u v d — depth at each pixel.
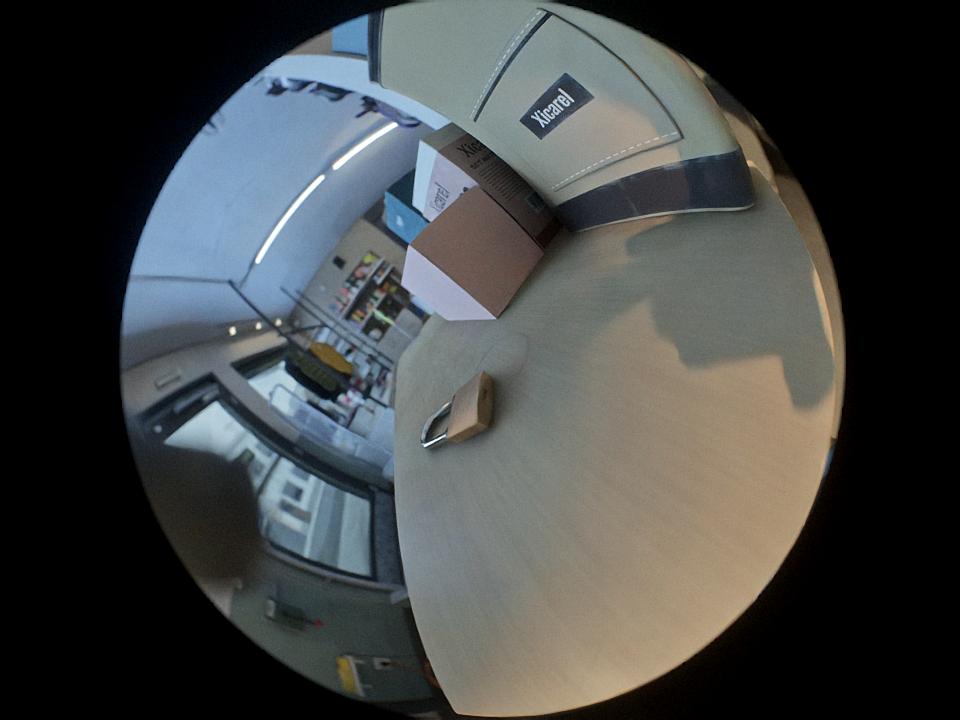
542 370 0.131
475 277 0.219
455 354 0.278
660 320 0.079
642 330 0.086
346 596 0.466
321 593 0.375
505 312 0.232
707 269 0.060
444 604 0.060
